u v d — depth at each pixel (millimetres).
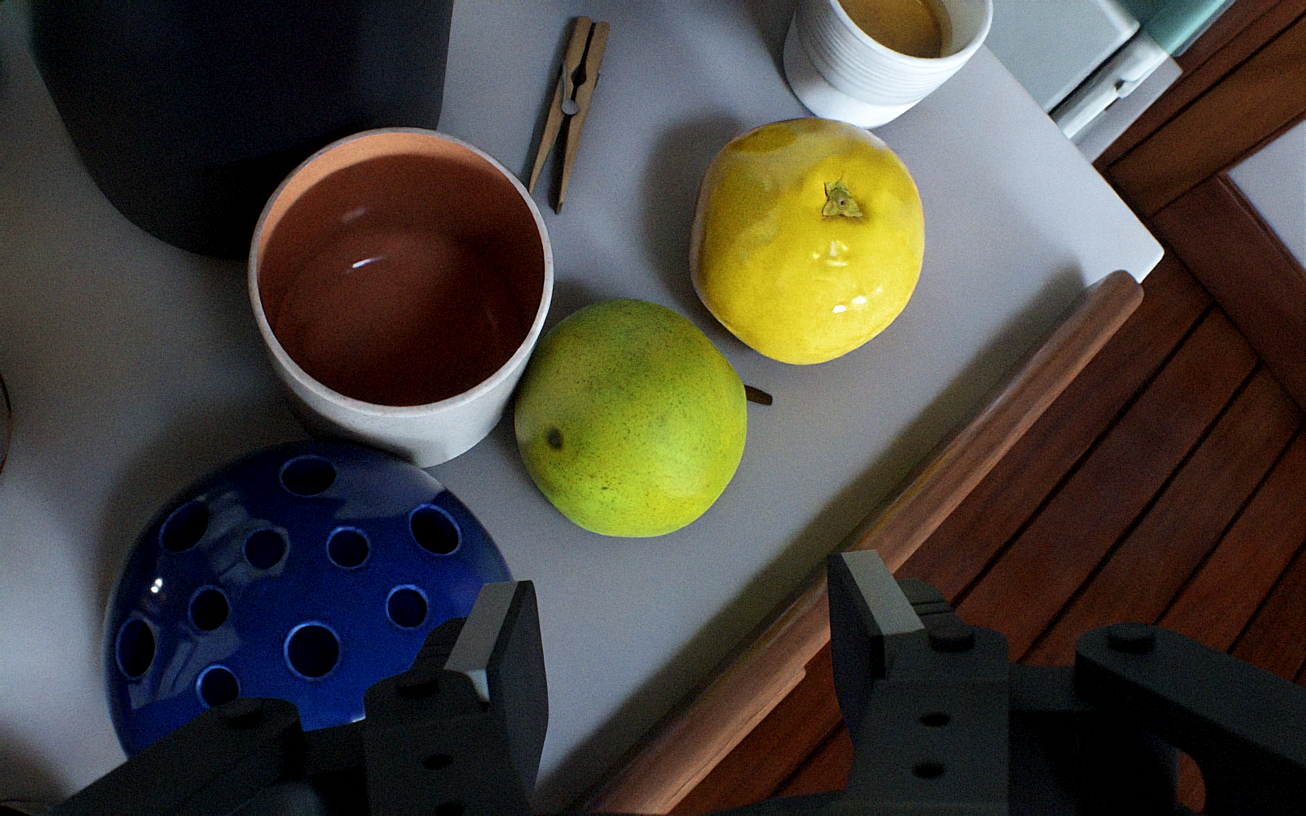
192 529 328
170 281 363
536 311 325
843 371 408
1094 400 1447
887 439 406
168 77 254
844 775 1256
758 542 386
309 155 302
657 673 368
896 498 374
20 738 318
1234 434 1488
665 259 404
